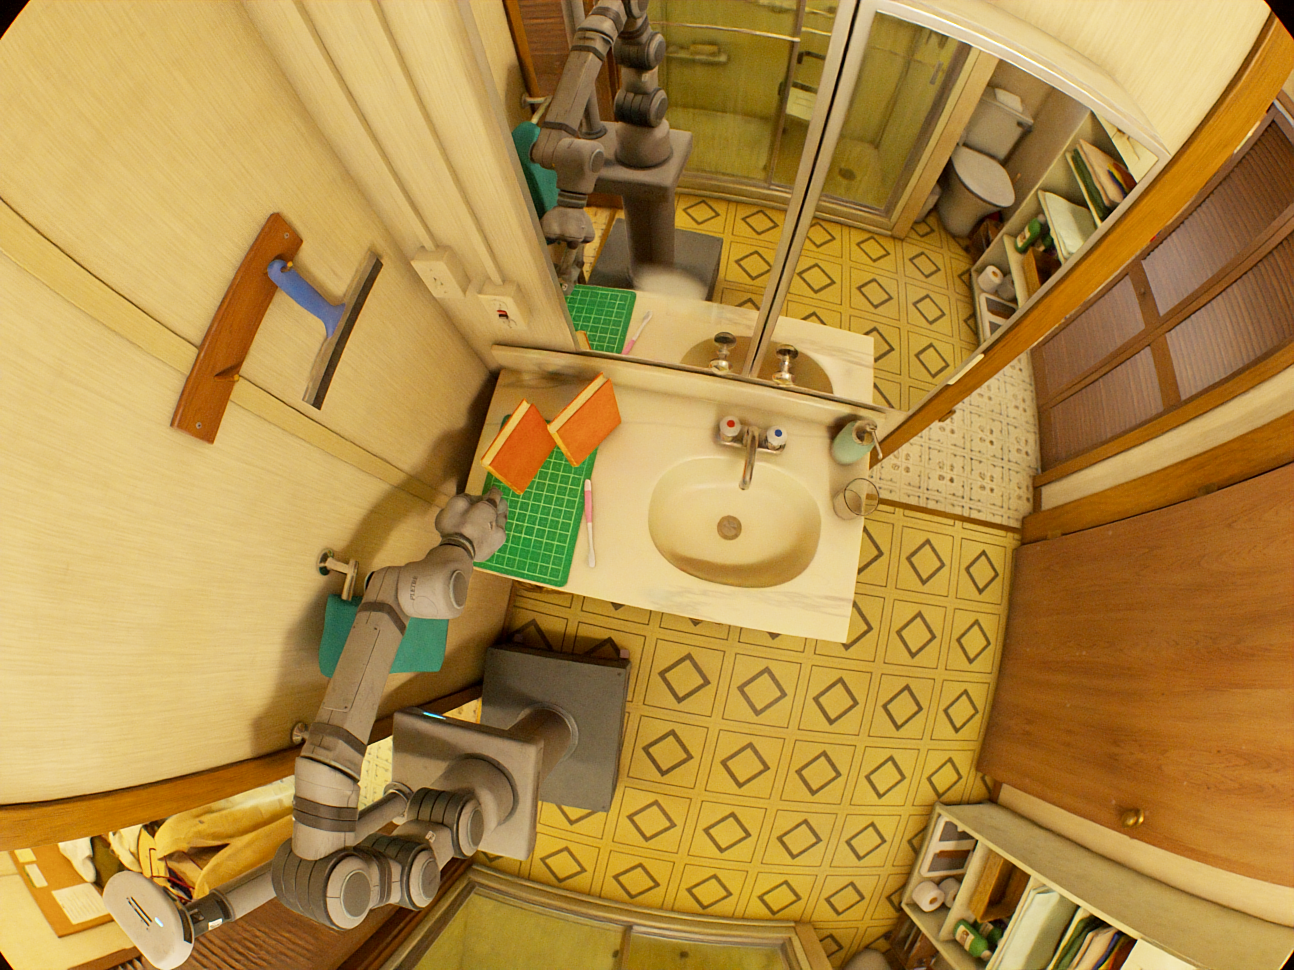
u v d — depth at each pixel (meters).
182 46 0.172
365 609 0.579
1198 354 0.848
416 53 0.351
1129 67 0.150
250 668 0.549
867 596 1.783
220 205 0.353
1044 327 0.555
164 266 0.308
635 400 1.117
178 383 0.378
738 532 1.175
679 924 1.439
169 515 0.393
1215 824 0.360
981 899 1.031
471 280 0.834
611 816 1.637
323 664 0.656
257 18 0.235
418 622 0.874
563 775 1.409
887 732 1.657
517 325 0.906
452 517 0.733
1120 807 0.742
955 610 1.747
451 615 0.619
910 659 1.717
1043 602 1.494
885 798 1.592
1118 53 0.145
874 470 1.892
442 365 1.014
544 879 1.574
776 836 1.586
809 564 1.024
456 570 0.643
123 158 0.190
